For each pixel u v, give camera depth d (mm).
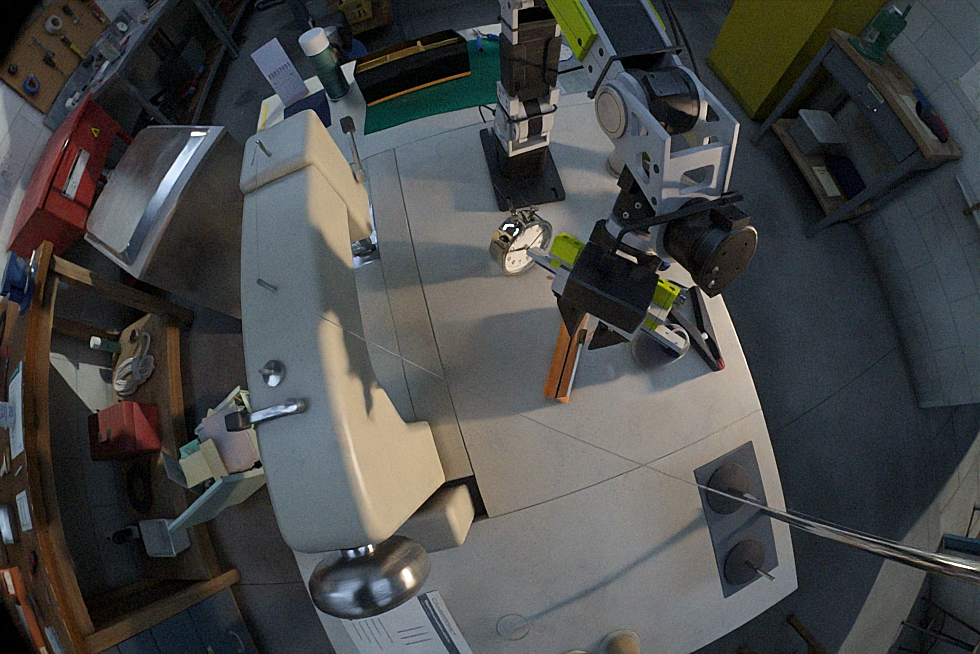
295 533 226
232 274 951
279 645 976
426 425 490
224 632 795
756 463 415
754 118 1638
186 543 891
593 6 186
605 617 443
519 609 447
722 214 201
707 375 535
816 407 1262
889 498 1137
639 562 466
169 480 971
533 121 453
